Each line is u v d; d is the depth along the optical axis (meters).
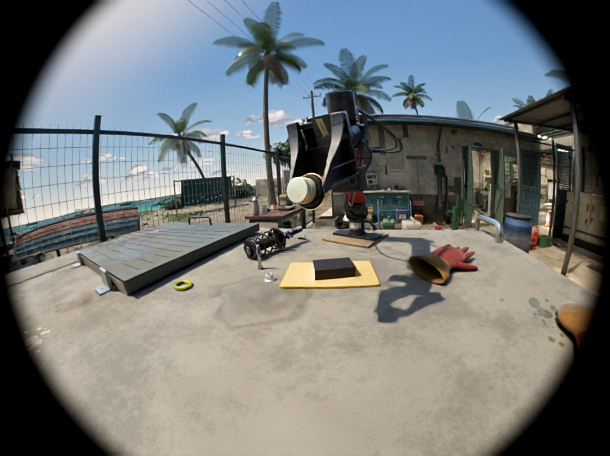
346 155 0.313
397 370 0.209
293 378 0.219
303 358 0.256
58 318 0.216
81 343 0.186
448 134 4.533
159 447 0.088
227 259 0.682
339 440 0.124
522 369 0.121
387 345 0.261
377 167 5.400
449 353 0.209
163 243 0.723
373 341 0.276
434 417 0.122
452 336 0.240
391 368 0.215
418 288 0.410
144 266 0.475
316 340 0.295
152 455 0.077
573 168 1.812
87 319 0.254
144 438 0.091
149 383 0.169
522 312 0.218
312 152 0.347
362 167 0.392
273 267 0.605
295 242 0.851
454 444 0.082
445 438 0.093
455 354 0.202
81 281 0.412
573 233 1.141
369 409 0.158
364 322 0.328
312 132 0.347
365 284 0.454
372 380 0.201
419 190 5.147
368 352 0.254
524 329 0.181
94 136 0.849
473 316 0.267
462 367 0.175
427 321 0.295
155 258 0.545
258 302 0.416
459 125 3.960
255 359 0.254
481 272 0.412
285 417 0.157
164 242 0.739
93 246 0.678
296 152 0.322
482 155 6.926
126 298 0.376
